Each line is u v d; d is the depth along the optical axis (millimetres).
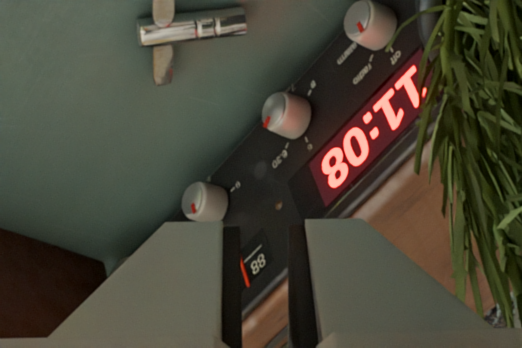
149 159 552
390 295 120
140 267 127
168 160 556
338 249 131
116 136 535
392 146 467
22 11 470
